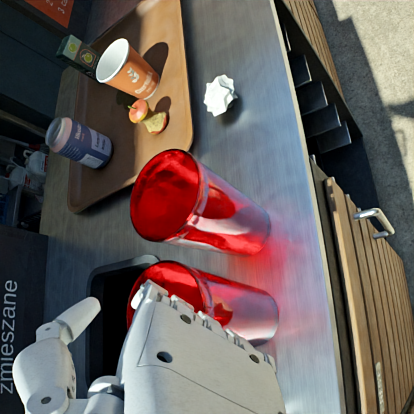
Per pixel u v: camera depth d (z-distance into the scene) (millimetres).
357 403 358
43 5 863
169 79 606
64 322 162
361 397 357
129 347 130
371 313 468
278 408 133
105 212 623
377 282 565
